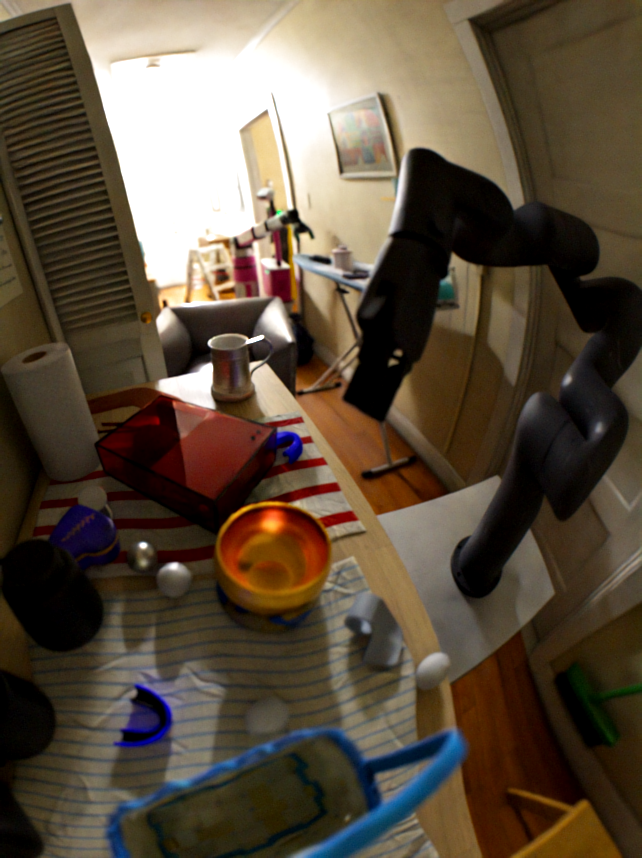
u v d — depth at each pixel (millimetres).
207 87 2532
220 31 1321
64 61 632
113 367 1069
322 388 2055
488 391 800
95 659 329
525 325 514
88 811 165
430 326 248
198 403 747
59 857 100
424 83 438
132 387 891
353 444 1571
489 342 753
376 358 245
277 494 472
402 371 265
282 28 1033
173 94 2693
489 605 226
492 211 144
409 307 220
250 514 372
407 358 261
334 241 1790
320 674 242
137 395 838
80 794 186
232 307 1754
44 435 572
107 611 383
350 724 178
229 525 363
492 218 148
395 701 171
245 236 2353
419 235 212
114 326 996
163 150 4489
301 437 560
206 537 445
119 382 1090
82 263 916
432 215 197
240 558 366
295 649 277
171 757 213
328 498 433
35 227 845
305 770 146
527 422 190
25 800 177
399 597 272
